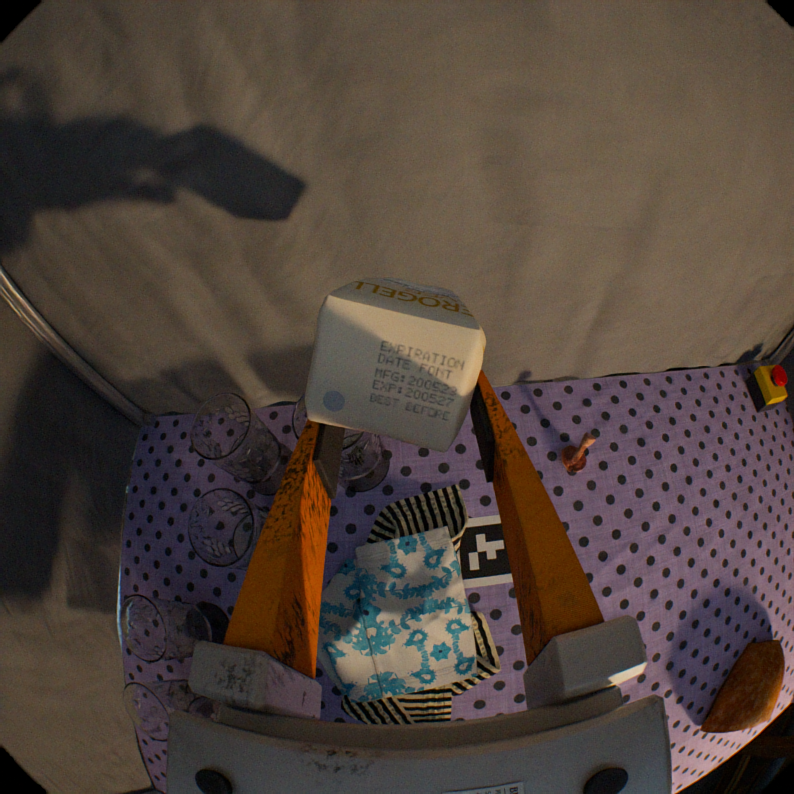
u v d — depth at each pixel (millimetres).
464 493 455
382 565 397
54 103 99
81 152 159
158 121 170
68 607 283
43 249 226
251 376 481
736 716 150
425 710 311
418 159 238
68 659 227
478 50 159
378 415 95
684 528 384
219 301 356
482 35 148
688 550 367
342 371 91
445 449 96
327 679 348
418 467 479
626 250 311
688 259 306
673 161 207
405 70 173
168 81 143
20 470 266
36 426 310
